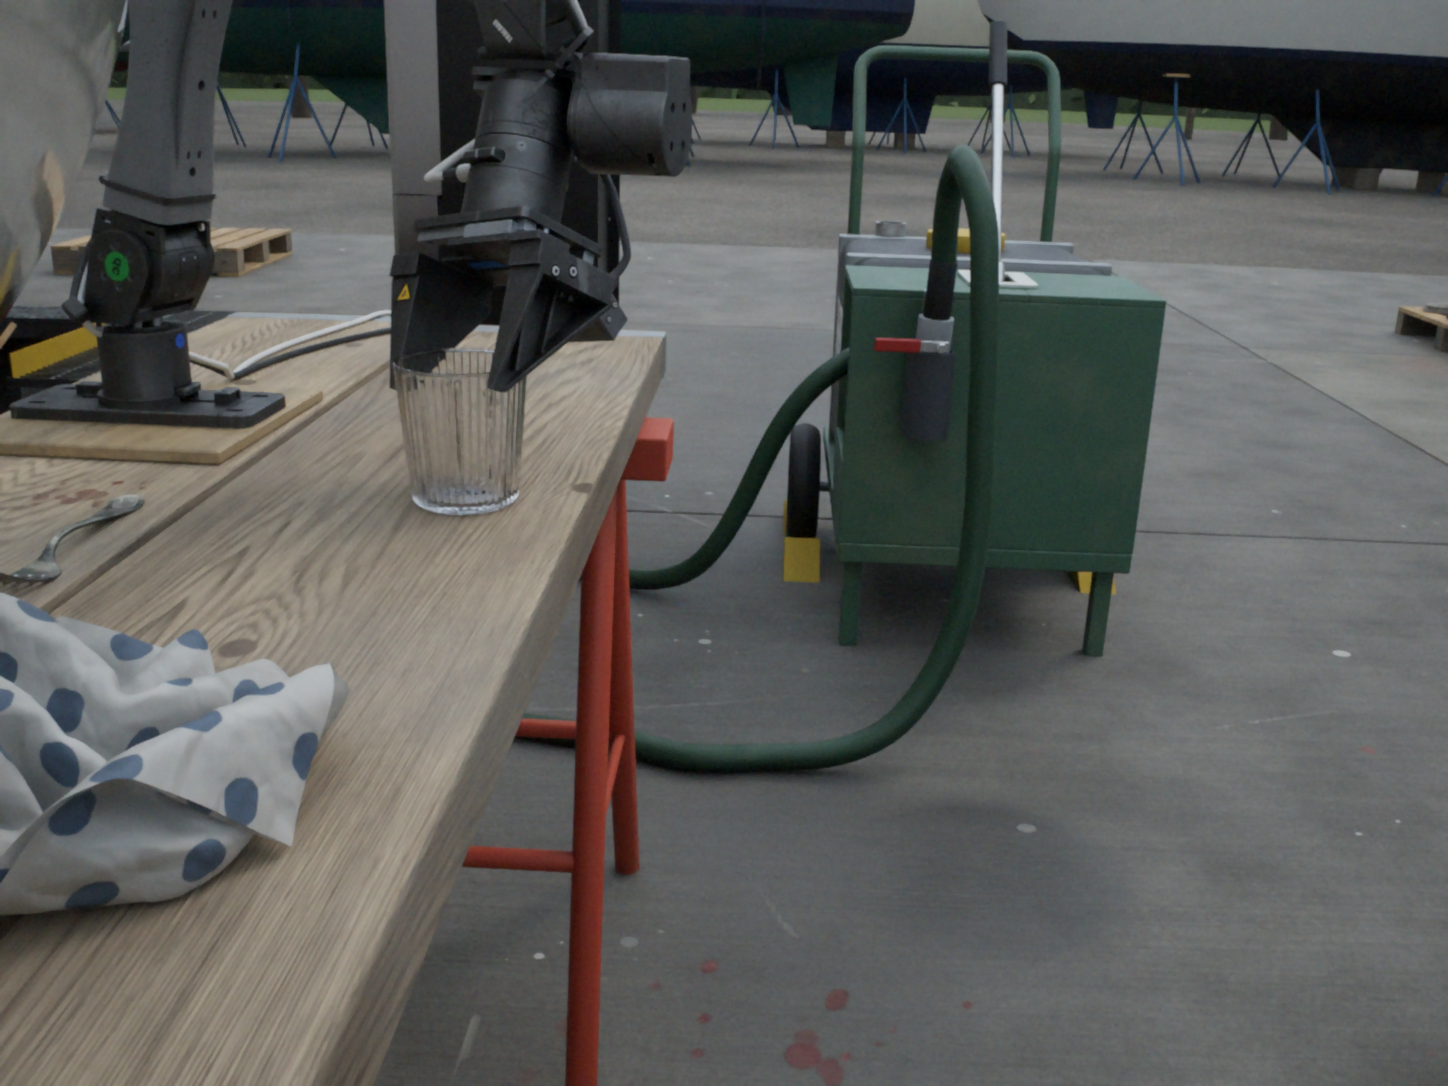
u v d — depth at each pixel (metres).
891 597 2.459
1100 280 2.178
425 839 0.461
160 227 0.900
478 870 1.570
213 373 1.163
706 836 1.658
